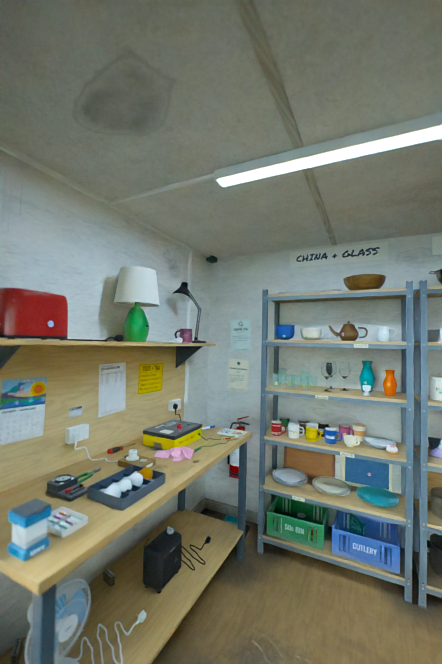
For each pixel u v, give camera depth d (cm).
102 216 175.2
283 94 97.0
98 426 170.7
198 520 224.5
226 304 284.1
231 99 100.6
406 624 165.3
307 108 103.6
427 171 138.6
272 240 237.9
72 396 155.8
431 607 176.5
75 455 157.2
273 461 253.1
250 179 140.2
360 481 224.1
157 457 167.3
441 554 181.3
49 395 144.5
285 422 239.4
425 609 175.1
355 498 206.6
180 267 247.0
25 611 135.1
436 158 128.7
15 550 87.2
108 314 179.5
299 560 215.2
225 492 275.0
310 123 110.7
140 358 201.9
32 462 137.0
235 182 143.2
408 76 89.7
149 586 158.1
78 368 159.0
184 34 79.2
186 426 198.3
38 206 141.2
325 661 145.0
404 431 212.6
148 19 75.5
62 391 150.7
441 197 162.2
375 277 201.8
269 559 215.7
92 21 76.2
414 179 145.6
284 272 260.9
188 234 229.2
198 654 147.3
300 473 236.6
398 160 131.1
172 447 177.1
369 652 149.6
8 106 105.1
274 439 221.3
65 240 153.9
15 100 102.4
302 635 158.3
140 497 122.5
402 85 93.0
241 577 198.2
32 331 114.1
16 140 123.5
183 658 145.1
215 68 89.1
